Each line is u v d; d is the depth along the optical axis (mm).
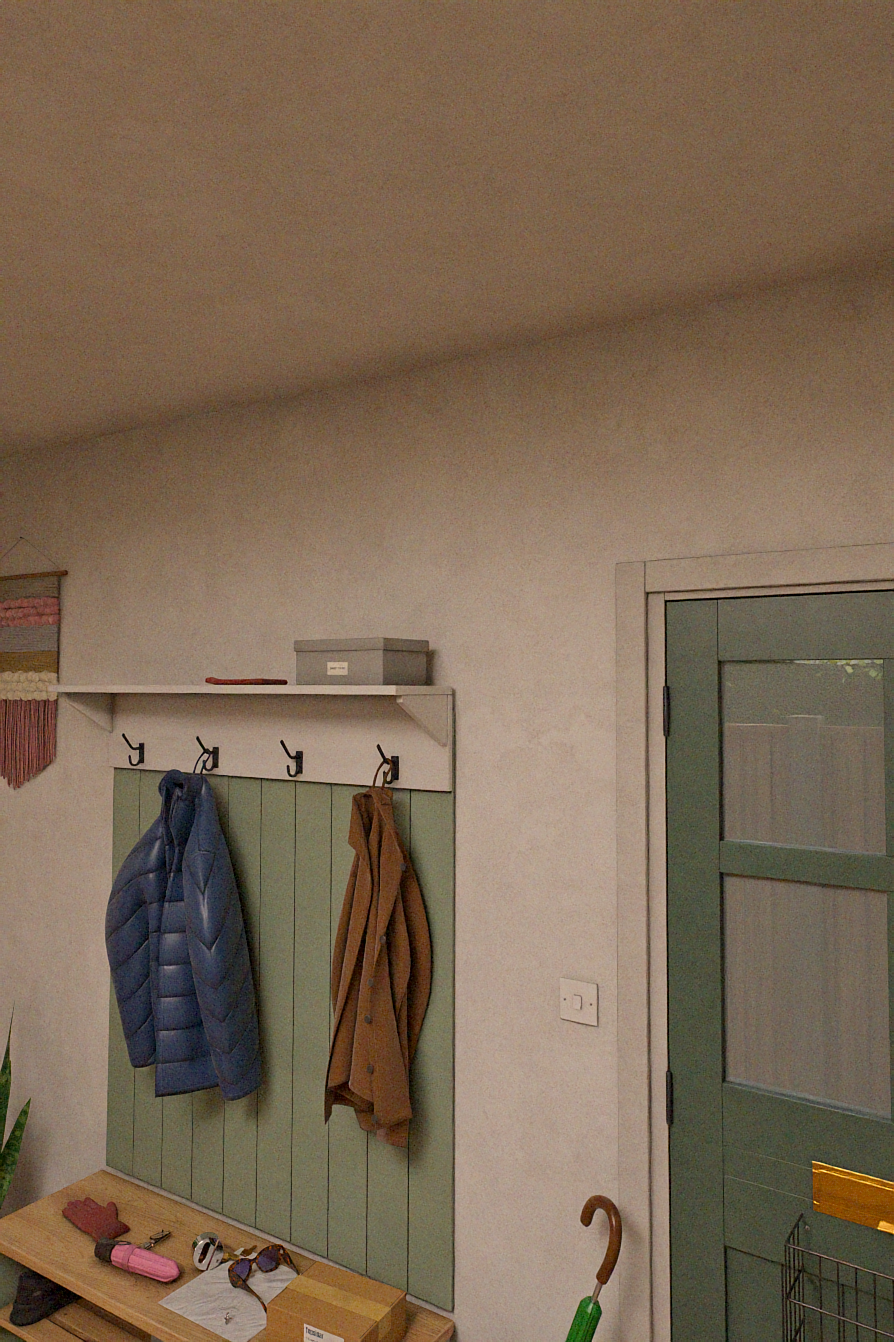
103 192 1528
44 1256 2433
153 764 2779
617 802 2007
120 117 1328
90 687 2626
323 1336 2028
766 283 1859
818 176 1475
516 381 2196
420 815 2286
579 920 2071
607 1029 2028
